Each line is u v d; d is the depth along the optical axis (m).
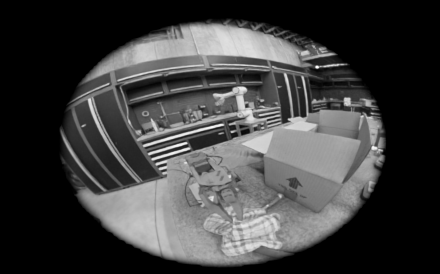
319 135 0.188
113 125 1.146
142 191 1.404
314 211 0.206
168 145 1.572
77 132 0.891
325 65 1.980
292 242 0.139
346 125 0.350
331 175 0.157
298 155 0.226
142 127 1.603
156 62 1.051
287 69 1.911
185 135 1.625
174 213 0.302
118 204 1.085
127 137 1.285
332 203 0.207
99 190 1.242
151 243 0.538
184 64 1.214
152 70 1.087
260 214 0.226
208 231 0.224
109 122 1.107
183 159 0.733
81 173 1.031
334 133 0.419
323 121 0.447
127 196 1.282
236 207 0.177
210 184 0.201
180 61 1.172
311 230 0.153
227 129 1.872
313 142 0.199
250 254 0.133
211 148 0.835
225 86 1.923
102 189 1.248
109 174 1.289
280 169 0.276
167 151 1.601
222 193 0.184
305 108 2.587
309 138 0.207
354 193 0.195
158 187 1.483
